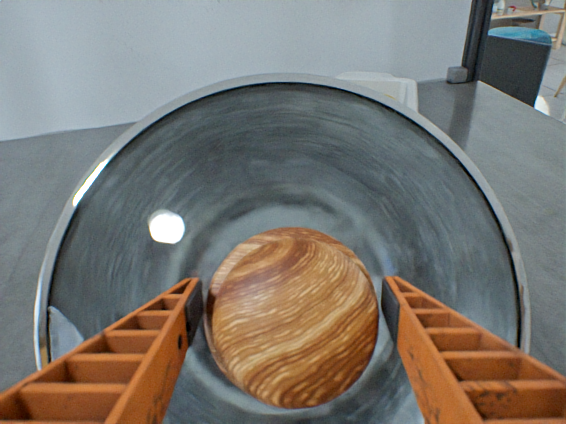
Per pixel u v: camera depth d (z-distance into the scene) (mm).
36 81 706
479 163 575
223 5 703
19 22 655
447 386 82
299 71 798
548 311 359
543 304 366
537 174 543
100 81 722
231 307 116
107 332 103
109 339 102
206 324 137
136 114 771
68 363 91
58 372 89
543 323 349
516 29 2805
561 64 3620
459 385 81
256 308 114
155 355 93
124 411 75
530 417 82
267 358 112
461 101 766
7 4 638
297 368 112
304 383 112
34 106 725
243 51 751
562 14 3852
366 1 756
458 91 809
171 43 724
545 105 2889
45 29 665
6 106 710
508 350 93
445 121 697
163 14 696
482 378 92
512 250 163
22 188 591
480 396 80
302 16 745
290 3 727
